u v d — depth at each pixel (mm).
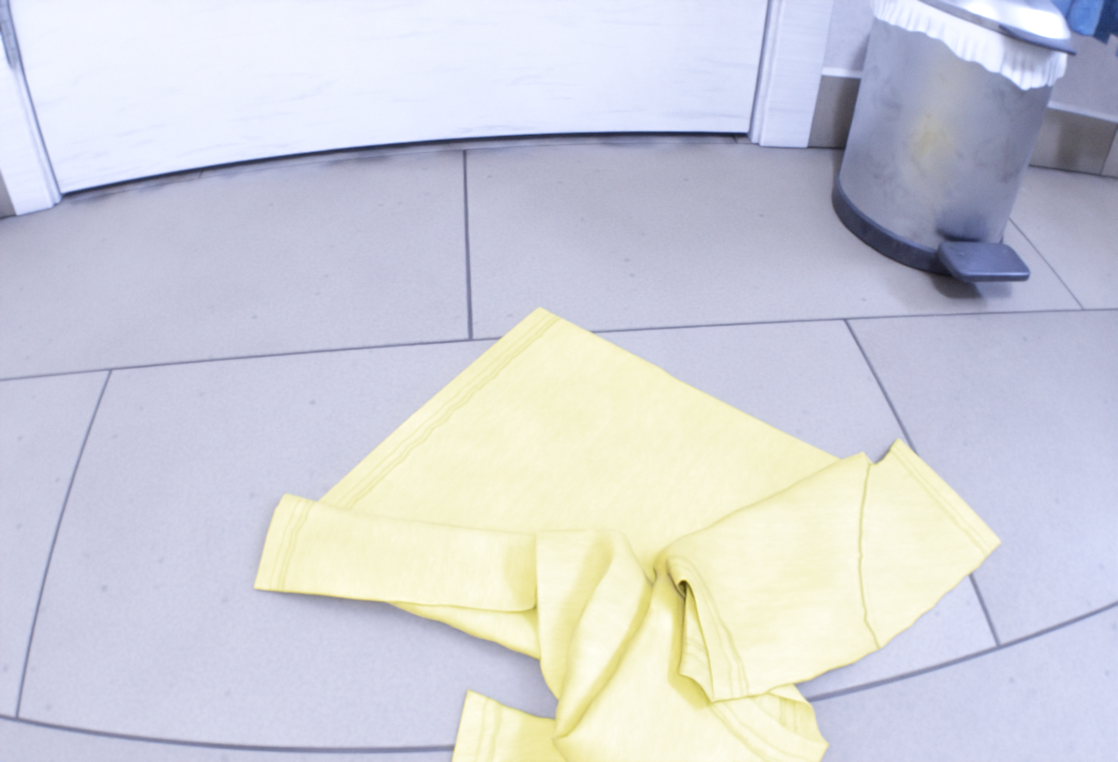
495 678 374
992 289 631
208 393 513
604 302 593
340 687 365
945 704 355
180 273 615
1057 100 775
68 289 602
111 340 551
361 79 701
